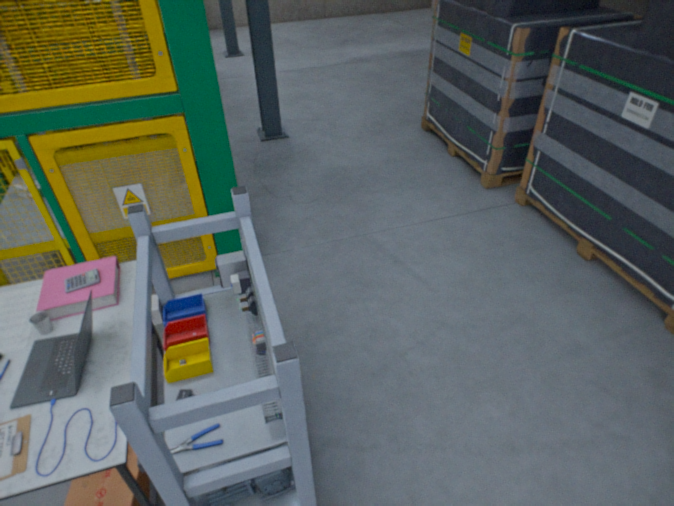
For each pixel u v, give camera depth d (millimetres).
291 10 9759
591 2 3742
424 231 3673
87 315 1754
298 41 8542
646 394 2445
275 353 1136
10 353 1862
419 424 2348
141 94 2453
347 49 8005
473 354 2690
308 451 1408
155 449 1173
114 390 1064
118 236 2928
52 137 2448
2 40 3266
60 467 1479
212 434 1476
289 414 1259
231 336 1802
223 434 1475
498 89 3720
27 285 2192
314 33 8996
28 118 2364
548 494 2059
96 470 1470
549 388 2493
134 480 1640
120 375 1760
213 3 9252
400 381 2557
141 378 1216
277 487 1824
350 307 3025
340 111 5742
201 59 2434
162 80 2443
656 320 2855
